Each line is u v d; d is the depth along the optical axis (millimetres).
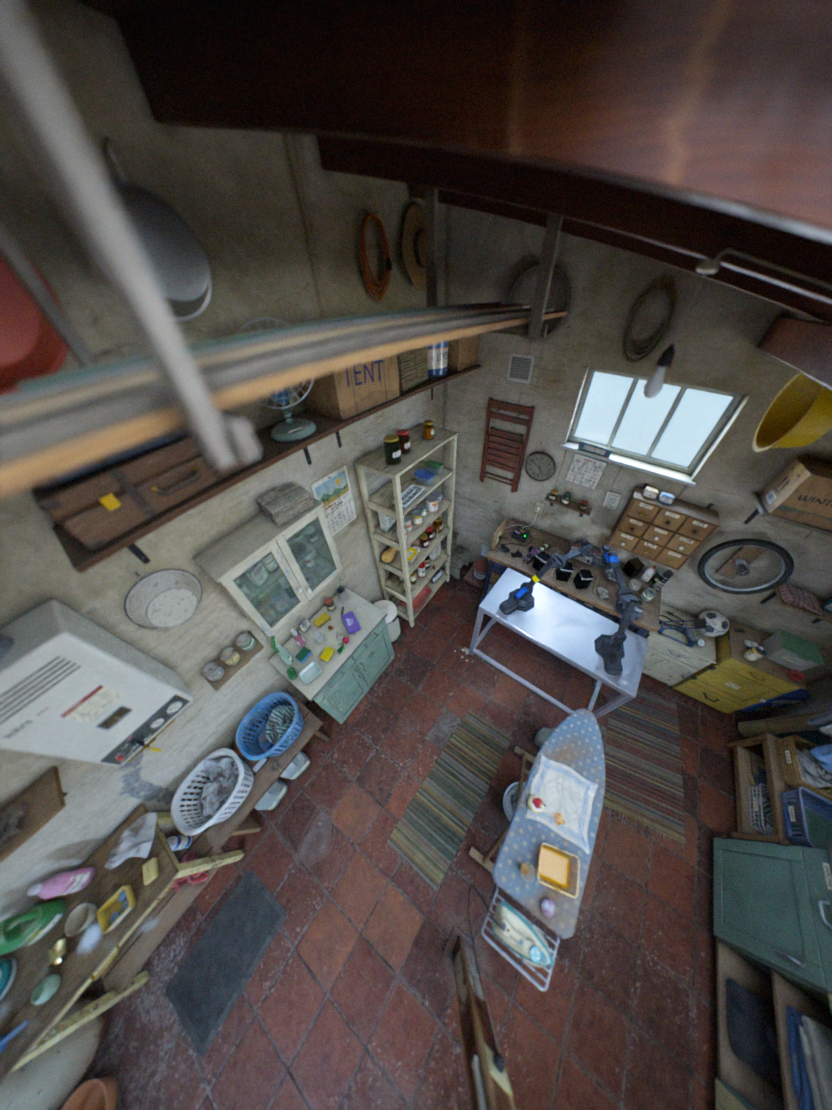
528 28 283
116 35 512
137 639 1097
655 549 1970
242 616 1540
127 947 1271
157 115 594
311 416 1305
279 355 373
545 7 268
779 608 1827
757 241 566
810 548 1532
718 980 1222
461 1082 1105
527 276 1552
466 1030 864
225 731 1730
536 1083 1097
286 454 1045
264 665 1833
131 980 1243
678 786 1900
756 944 1151
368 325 592
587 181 653
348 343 442
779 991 1039
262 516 1371
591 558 2312
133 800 1318
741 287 921
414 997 1291
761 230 553
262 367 350
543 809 1256
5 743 680
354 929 1472
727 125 258
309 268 1088
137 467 690
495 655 2742
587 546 1946
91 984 1282
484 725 2294
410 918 1506
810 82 220
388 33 339
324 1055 1160
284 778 2030
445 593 3285
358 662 2054
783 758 1638
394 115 394
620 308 1415
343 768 2087
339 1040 1192
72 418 226
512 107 330
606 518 2236
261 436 1164
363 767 2096
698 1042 1145
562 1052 1154
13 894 974
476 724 2303
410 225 1345
